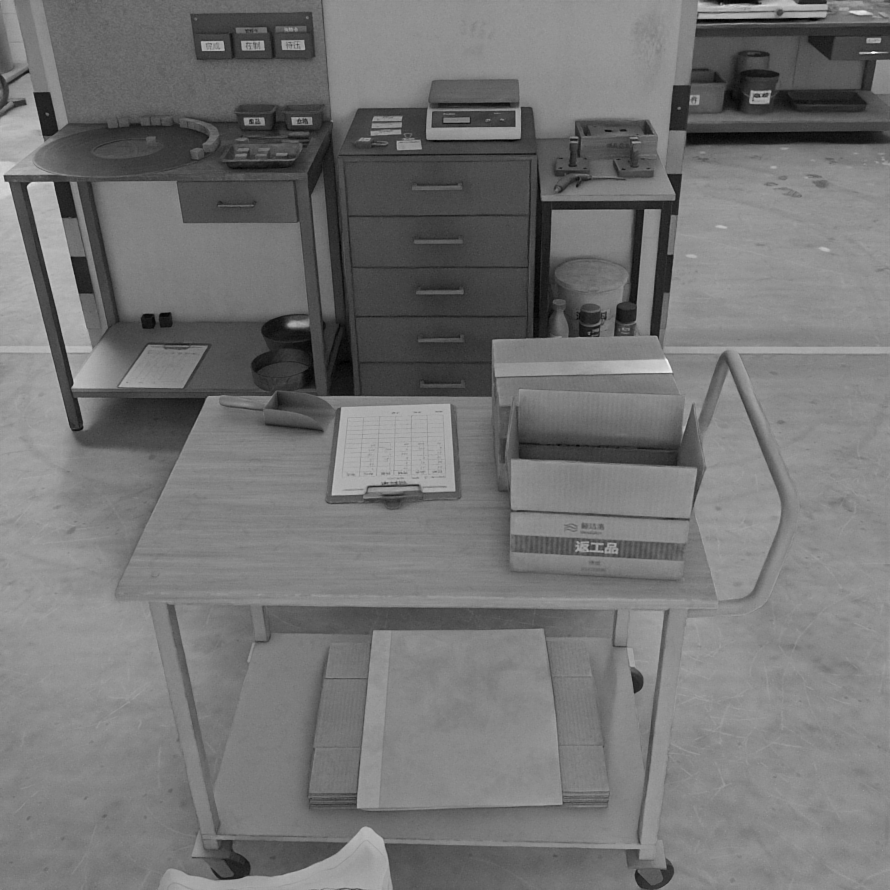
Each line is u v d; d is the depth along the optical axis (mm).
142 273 3682
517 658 2213
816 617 2597
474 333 3196
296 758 2062
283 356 3435
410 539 1669
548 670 2181
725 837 2063
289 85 3302
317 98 3320
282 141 3151
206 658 2518
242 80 3300
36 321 4148
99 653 2540
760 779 2181
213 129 3210
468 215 3004
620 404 1640
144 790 2189
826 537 2869
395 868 2019
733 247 4655
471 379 3282
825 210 5027
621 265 3592
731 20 5645
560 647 2246
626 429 1657
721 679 2425
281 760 2058
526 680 2158
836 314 4055
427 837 1901
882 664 2456
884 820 2089
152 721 2351
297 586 1576
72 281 4481
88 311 3764
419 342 3221
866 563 2771
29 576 2796
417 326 3192
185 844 2075
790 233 4783
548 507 1522
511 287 3110
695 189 5322
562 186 2903
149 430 3423
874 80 6401
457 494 1767
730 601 1590
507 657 2216
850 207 5055
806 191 5263
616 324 3203
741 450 3249
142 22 3219
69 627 2622
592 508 1514
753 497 3036
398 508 1741
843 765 2208
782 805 2125
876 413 3421
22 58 7908
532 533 1551
